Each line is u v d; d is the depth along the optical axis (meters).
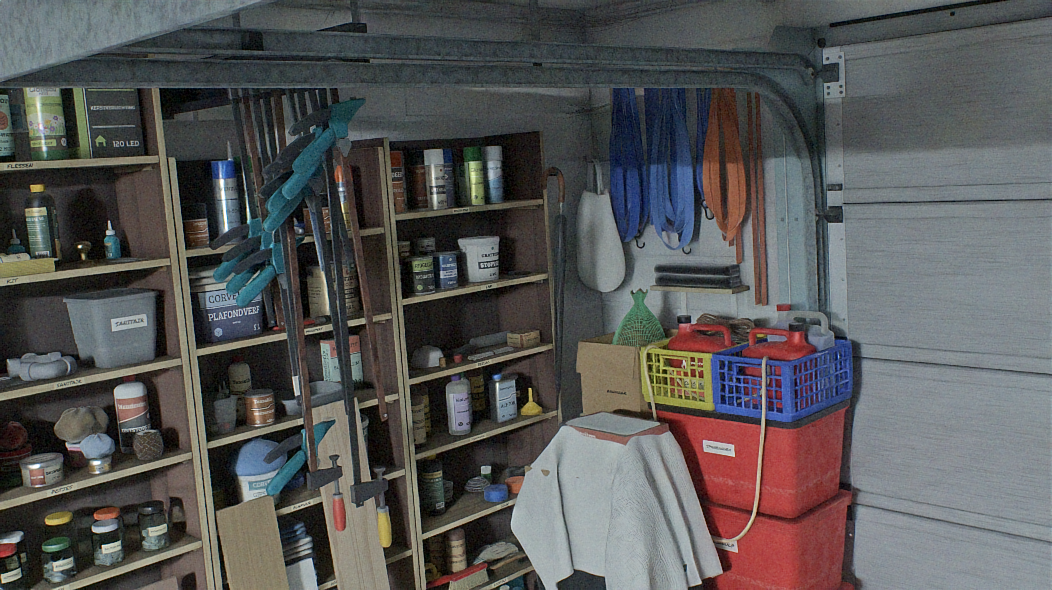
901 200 3.394
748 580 3.401
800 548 3.271
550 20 4.124
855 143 3.484
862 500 3.645
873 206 3.466
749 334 3.427
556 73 2.680
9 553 2.527
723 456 3.393
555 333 3.759
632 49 2.891
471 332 3.910
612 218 4.131
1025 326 3.176
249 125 2.578
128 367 2.696
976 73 3.176
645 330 3.771
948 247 3.310
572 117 4.272
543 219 3.759
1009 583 3.323
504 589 3.870
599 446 3.255
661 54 2.983
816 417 3.265
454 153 3.766
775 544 3.291
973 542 3.387
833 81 3.499
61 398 2.850
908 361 3.470
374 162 3.239
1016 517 3.280
